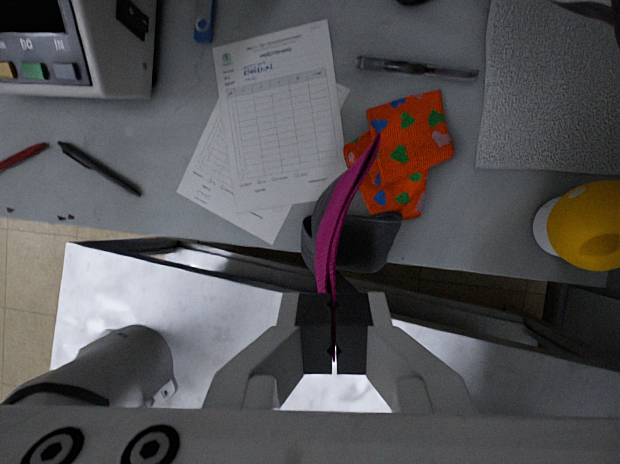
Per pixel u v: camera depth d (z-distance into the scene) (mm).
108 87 355
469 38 377
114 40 356
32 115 476
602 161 357
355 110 402
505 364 543
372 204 390
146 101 446
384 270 1045
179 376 641
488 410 552
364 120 401
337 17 399
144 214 456
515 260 383
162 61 439
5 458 50
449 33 380
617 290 734
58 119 469
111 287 654
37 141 477
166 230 452
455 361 556
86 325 668
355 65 385
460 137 385
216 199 437
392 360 78
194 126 437
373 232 386
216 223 440
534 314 982
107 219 466
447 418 53
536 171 374
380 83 396
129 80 384
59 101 467
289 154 418
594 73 354
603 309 738
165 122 443
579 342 683
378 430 51
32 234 1250
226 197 435
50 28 325
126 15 359
